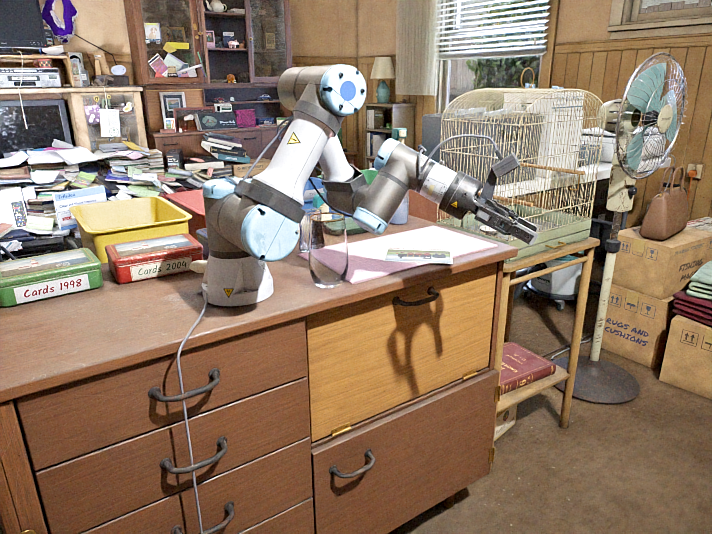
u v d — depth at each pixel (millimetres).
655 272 2122
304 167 808
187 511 909
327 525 1122
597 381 2031
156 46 4252
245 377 901
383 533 1241
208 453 901
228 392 890
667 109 1683
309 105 794
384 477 1186
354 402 1098
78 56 3994
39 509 759
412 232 1332
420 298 1126
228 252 902
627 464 1656
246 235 765
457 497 1533
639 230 2287
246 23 4573
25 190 3388
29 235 3283
